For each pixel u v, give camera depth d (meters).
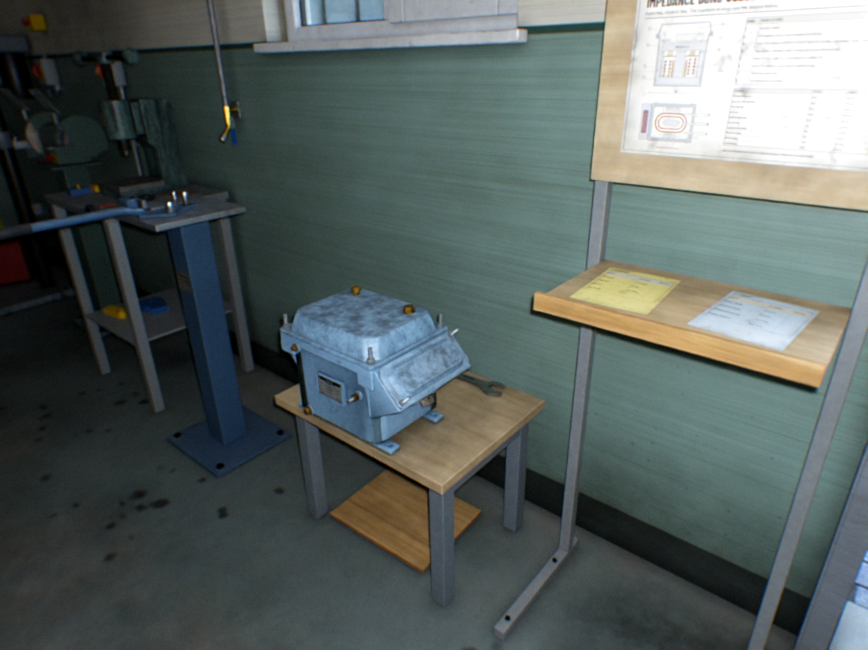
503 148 1.515
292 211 2.196
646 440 1.527
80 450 2.185
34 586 1.614
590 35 1.278
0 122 3.277
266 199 2.279
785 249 1.171
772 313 1.015
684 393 1.414
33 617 1.523
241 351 2.681
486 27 1.525
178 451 2.169
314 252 2.192
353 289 1.530
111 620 1.511
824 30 0.898
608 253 1.422
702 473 1.454
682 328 0.932
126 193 2.270
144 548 1.734
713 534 1.491
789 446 1.294
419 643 1.435
